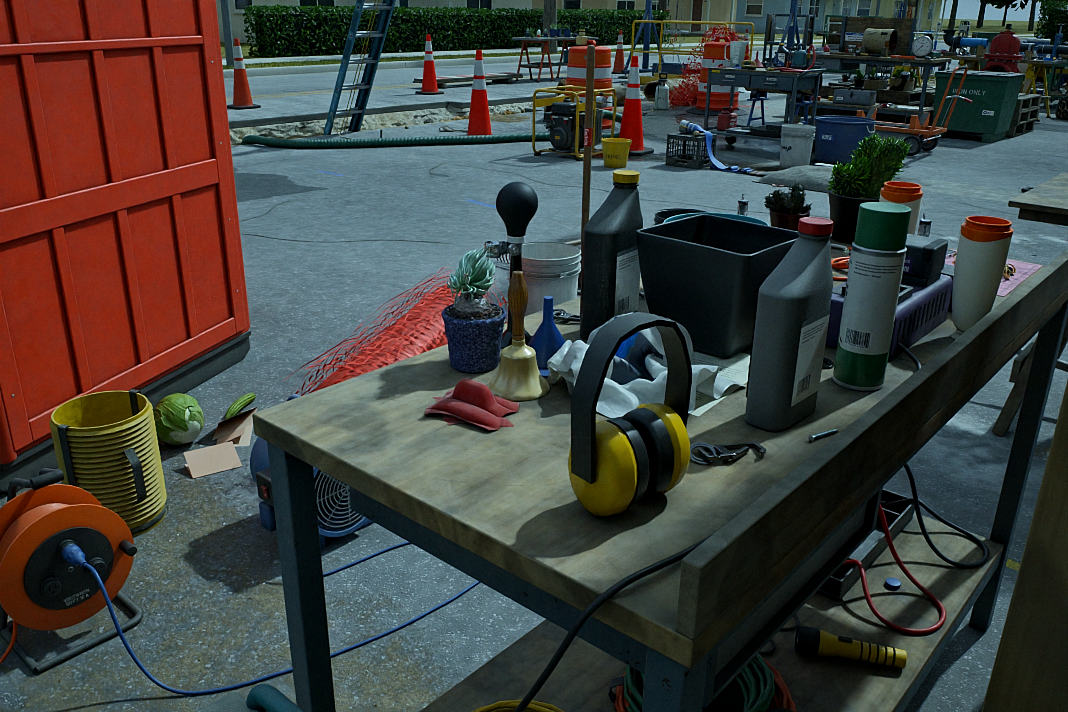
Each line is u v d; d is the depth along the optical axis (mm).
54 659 1887
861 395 1164
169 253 3035
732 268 1192
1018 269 1751
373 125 12206
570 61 9892
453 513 880
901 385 1018
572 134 8297
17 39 2345
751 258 1178
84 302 2700
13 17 2324
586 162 4252
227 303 3378
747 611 781
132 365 2933
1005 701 610
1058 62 11981
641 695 1434
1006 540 1948
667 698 757
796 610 999
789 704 1433
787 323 1005
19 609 1846
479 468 966
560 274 3659
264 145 8854
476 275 1183
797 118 8637
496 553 842
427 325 3146
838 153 8244
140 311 2921
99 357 2788
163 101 2897
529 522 866
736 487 935
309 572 1160
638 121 8626
